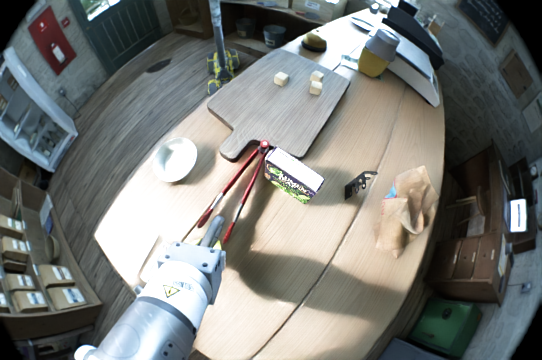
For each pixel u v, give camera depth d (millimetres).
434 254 1151
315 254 290
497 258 416
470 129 982
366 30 584
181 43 1868
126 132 1394
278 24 1468
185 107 1485
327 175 333
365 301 264
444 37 604
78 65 1084
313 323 253
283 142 326
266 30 1518
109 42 1280
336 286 274
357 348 233
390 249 276
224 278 272
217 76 1379
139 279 258
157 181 315
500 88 404
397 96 428
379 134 373
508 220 480
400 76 443
